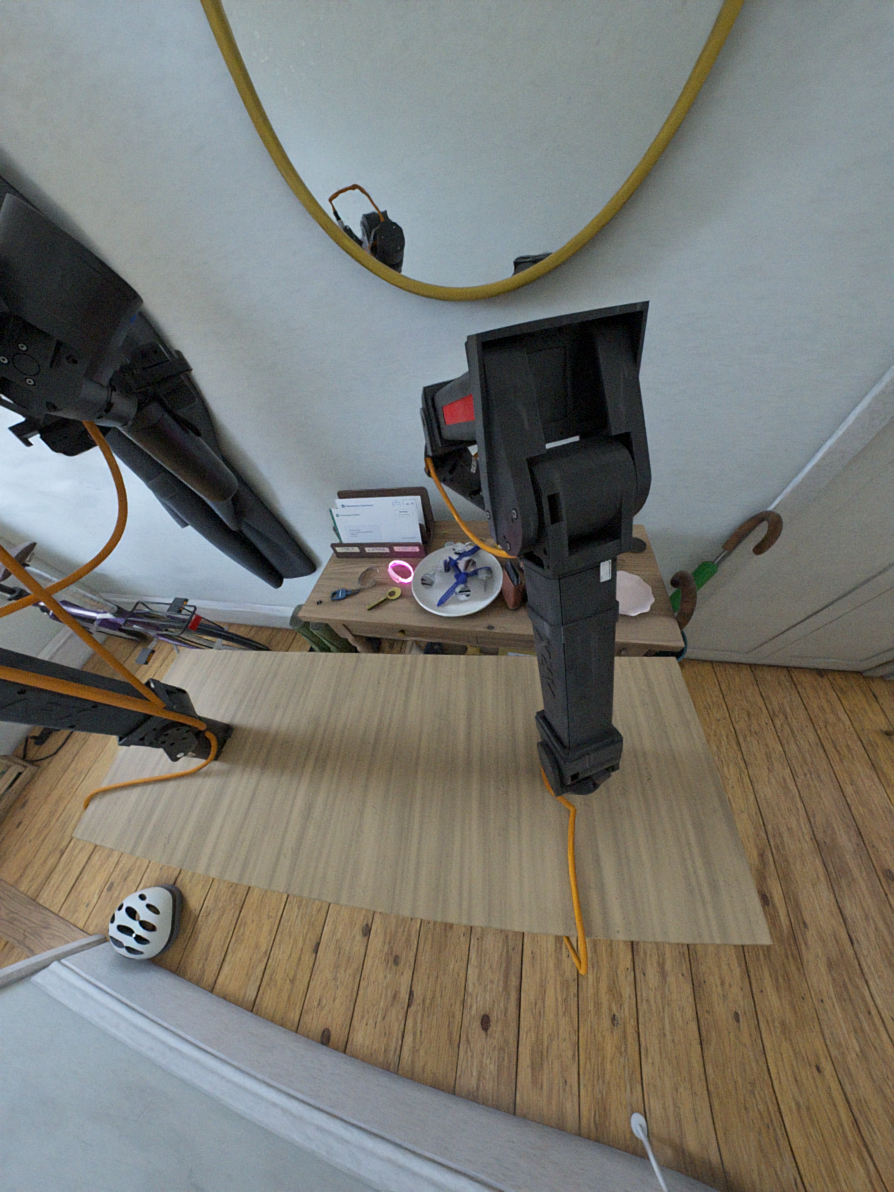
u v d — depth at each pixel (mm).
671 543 725
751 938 253
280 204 335
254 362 512
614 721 394
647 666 433
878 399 386
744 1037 621
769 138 242
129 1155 443
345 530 675
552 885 302
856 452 454
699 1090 584
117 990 696
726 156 255
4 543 1287
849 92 220
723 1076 591
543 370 144
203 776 411
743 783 950
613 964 742
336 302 424
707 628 1031
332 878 327
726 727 1061
